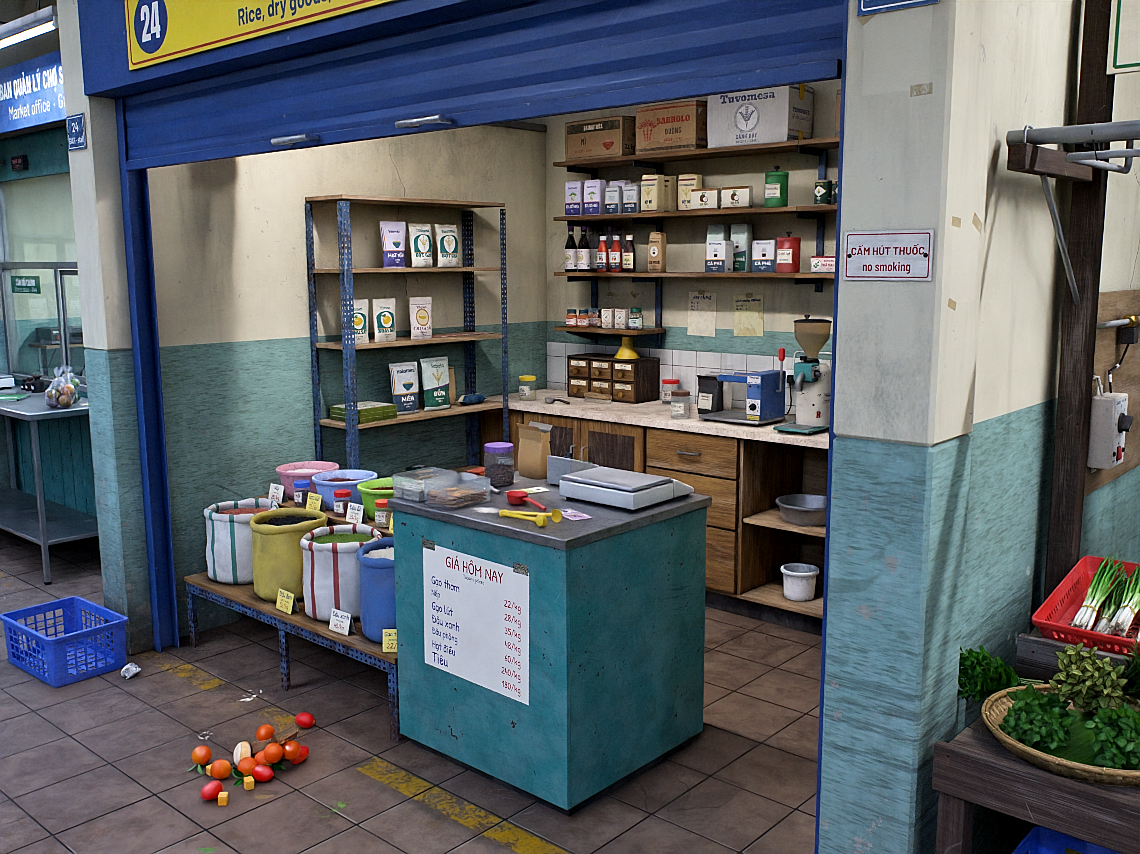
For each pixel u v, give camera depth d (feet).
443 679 10.717
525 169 18.798
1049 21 7.389
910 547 6.336
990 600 7.695
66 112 13.200
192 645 14.288
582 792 9.869
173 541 14.422
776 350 16.427
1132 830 5.615
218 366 14.663
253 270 14.920
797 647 14.153
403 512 10.821
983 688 7.059
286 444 15.627
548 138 19.055
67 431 19.344
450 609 10.500
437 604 10.629
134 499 13.770
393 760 11.001
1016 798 6.019
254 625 15.120
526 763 10.024
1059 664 6.352
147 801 10.189
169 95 12.240
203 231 14.288
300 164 15.319
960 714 7.464
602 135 17.152
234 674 13.311
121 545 13.708
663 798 10.195
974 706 7.669
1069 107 7.900
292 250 15.365
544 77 8.339
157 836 9.566
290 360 15.531
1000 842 8.469
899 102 6.047
